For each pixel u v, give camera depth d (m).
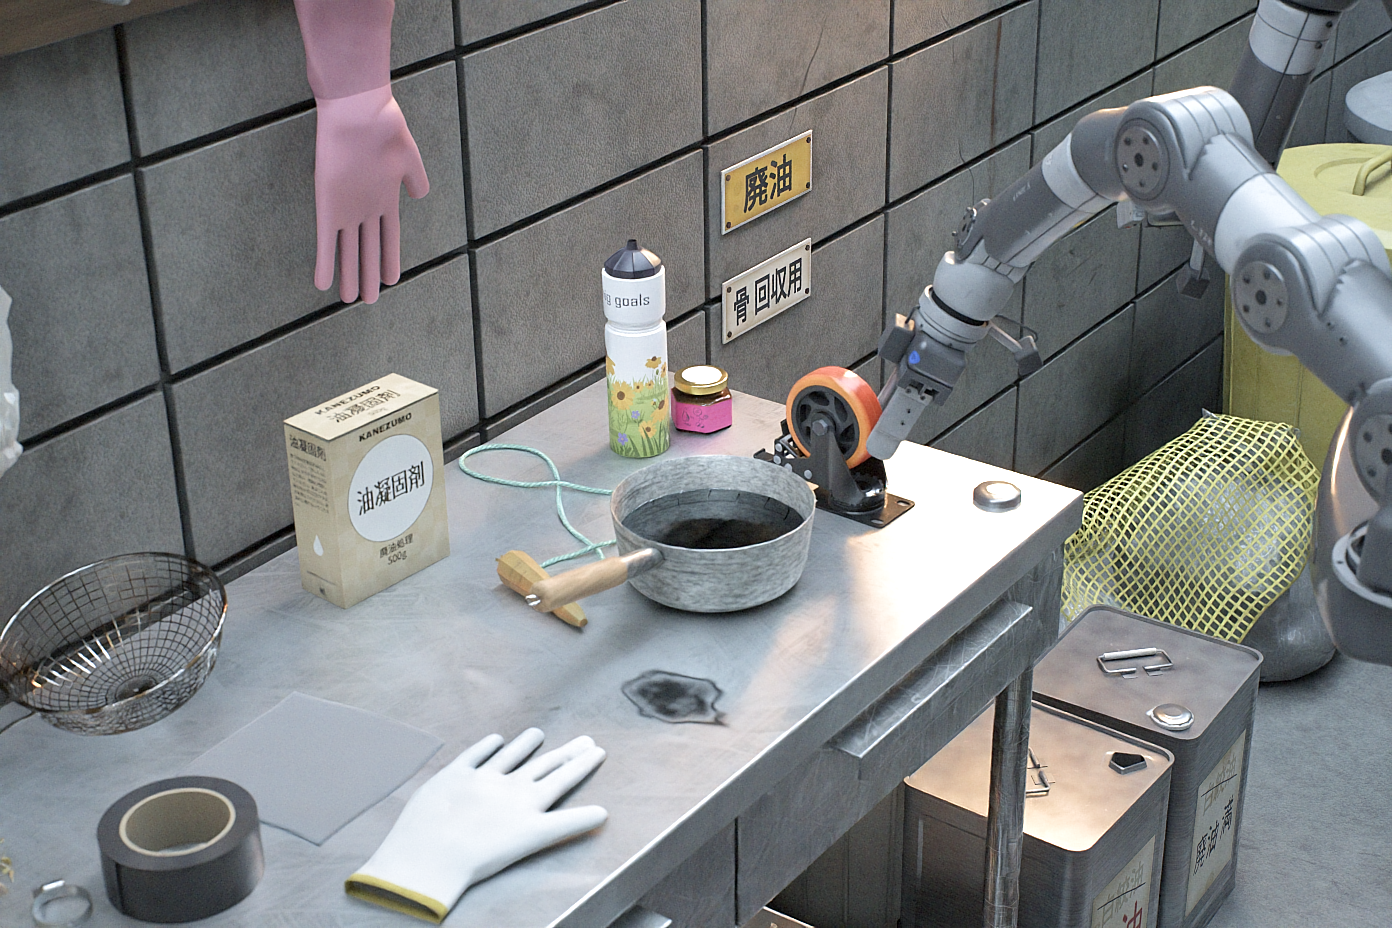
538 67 2.188
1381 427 1.523
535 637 1.883
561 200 2.274
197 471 1.946
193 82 1.826
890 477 2.147
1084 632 2.752
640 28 2.309
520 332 2.275
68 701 1.790
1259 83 1.891
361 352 2.083
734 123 2.499
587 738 1.722
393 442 1.916
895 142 2.812
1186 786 2.557
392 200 1.962
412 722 1.766
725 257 2.556
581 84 2.252
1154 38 3.384
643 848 1.610
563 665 1.841
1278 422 3.515
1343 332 1.559
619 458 2.193
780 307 2.678
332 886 1.575
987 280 1.938
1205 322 3.875
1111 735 2.543
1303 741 3.129
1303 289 1.574
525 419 2.321
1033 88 3.091
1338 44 4.065
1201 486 3.331
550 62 2.202
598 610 1.923
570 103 2.245
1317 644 3.249
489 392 2.259
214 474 1.965
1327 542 1.652
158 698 1.788
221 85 1.852
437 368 2.181
